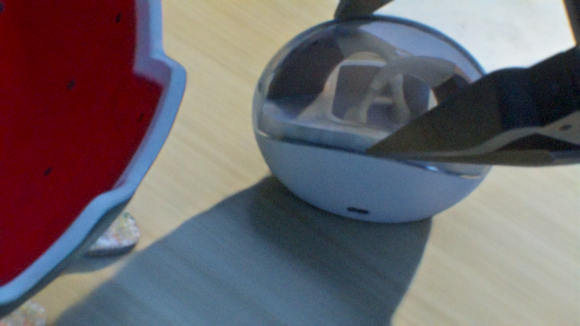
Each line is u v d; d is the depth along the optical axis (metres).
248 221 0.507
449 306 0.492
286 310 0.481
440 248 0.511
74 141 0.458
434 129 0.436
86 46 0.465
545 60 0.408
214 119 0.543
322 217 0.514
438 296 0.495
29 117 0.480
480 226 0.522
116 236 0.488
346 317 0.482
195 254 0.493
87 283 0.477
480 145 0.415
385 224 0.516
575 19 0.405
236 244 0.499
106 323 0.466
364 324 0.481
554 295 0.502
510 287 0.502
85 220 0.366
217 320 0.473
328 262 0.499
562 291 0.504
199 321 0.472
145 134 0.409
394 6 0.852
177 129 0.536
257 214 0.510
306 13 0.597
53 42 0.477
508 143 0.446
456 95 0.426
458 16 0.854
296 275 0.492
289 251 0.500
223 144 0.534
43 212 0.449
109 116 0.446
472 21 0.852
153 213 0.504
